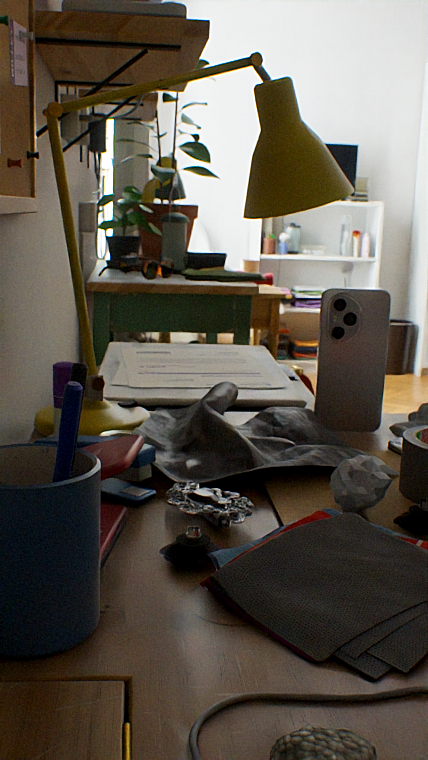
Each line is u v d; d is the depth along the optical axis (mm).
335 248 5183
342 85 5023
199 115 4979
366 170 5144
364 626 464
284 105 890
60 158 815
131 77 1224
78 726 383
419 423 868
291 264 5177
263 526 634
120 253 2340
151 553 578
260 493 708
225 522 639
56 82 1279
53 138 809
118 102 1931
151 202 2668
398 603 488
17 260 893
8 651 433
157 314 2009
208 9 4859
